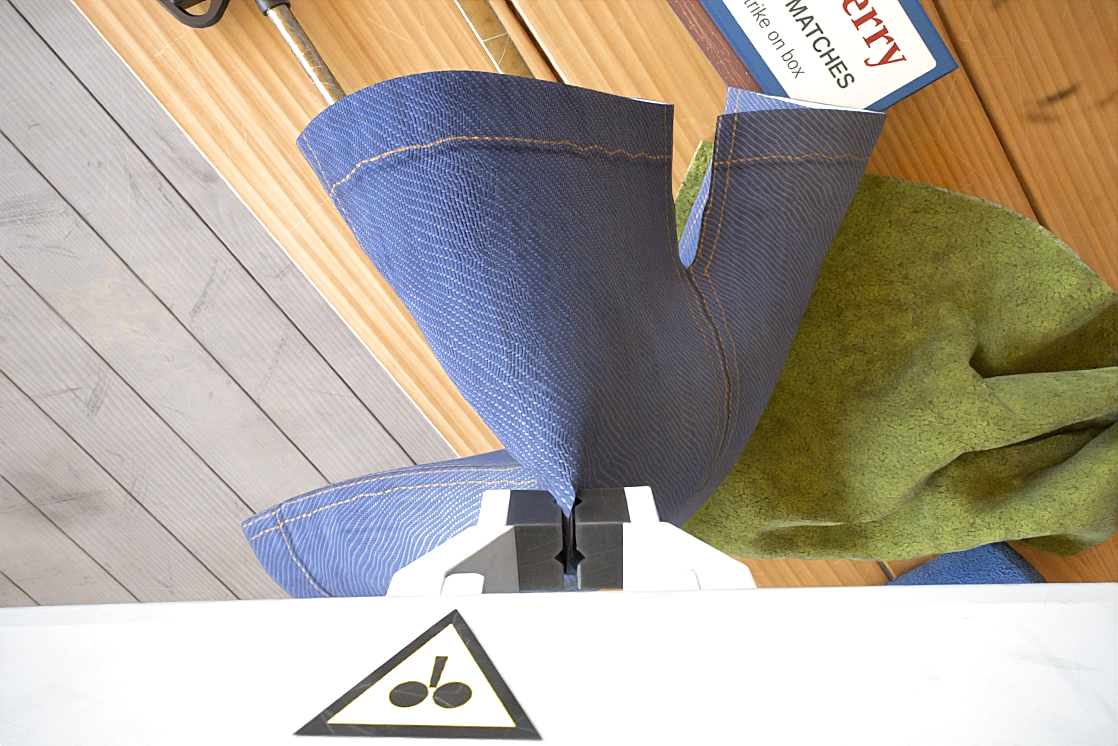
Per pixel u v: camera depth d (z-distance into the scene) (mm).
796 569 408
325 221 339
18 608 102
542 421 147
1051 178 346
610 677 85
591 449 156
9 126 1065
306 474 1252
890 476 345
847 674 85
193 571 1302
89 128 1069
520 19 324
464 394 157
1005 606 95
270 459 1241
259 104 323
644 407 190
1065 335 343
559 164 175
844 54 293
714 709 80
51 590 1302
